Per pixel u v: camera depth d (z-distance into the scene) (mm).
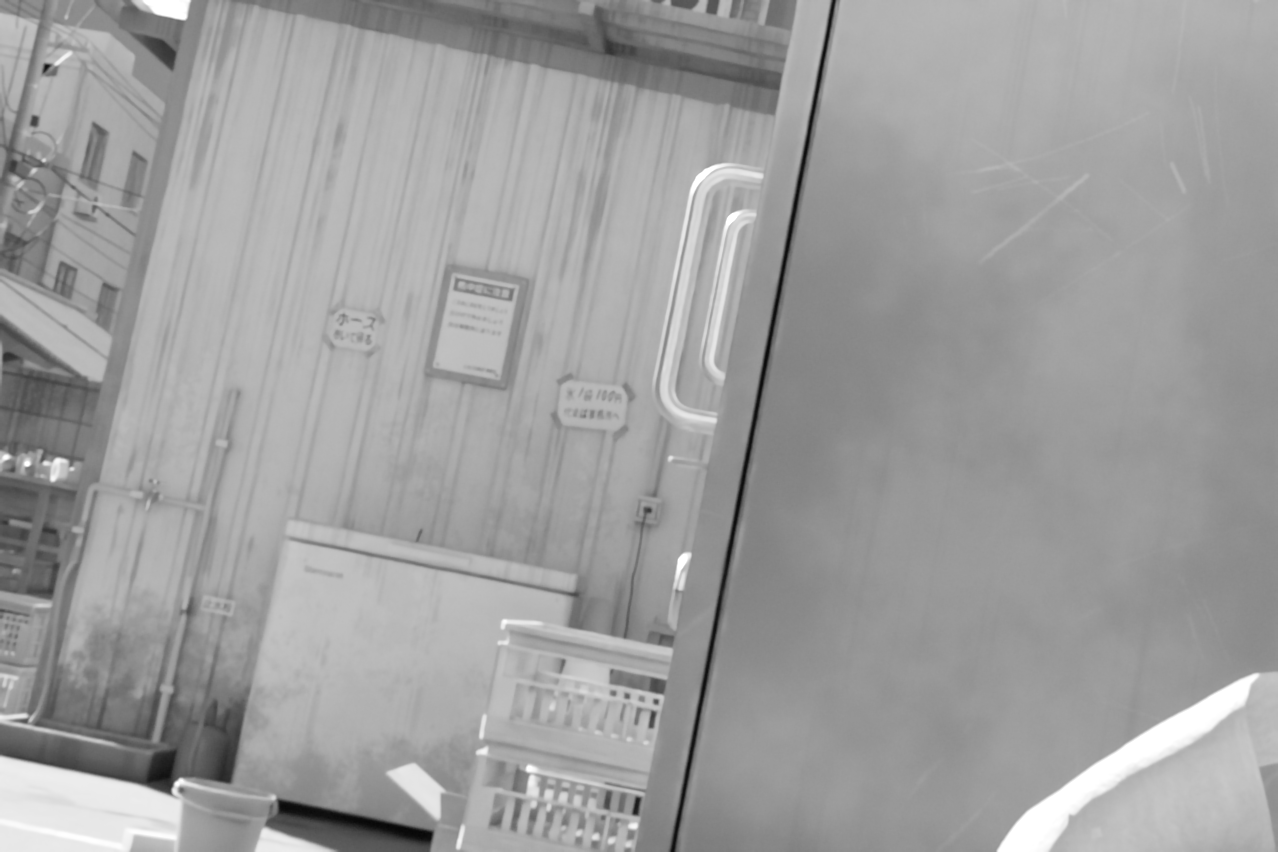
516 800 4338
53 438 17302
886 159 1065
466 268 9288
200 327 9315
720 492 1048
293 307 9312
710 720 1032
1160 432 1043
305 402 9258
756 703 1033
